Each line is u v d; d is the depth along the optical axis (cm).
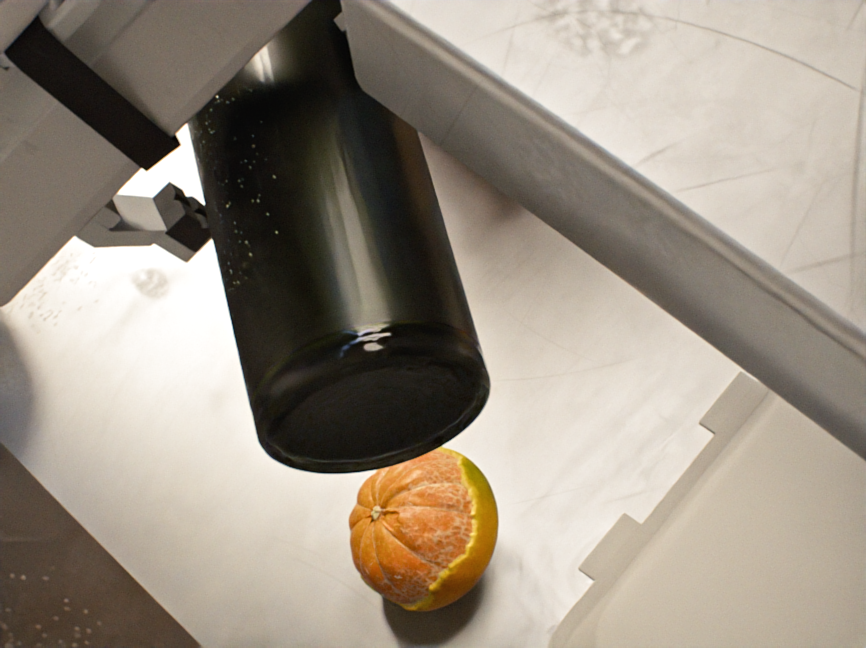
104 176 44.6
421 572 66.8
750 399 70.4
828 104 24.9
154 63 42.7
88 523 75.1
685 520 64.1
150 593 73.0
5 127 42.4
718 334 25.7
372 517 68.5
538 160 26.2
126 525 74.9
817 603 61.6
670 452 74.3
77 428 77.8
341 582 72.5
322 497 74.8
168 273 82.0
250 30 43.3
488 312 79.1
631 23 26.1
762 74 25.3
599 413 75.7
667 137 24.8
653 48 25.8
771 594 62.0
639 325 77.9
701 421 70.2
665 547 63.6
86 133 43.4
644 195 24.4
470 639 70.6
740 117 24.9
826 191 24.1
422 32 26.4
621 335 77.7
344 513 74.3
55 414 78.3
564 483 74.0
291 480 75.4
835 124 24.7
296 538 73.8
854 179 24.1
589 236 26.8
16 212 44.2
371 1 26.9
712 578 62.6
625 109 25.2
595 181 25.2
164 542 74.3
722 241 23.8
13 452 77.4
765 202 24.0
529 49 26.0
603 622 62.4
